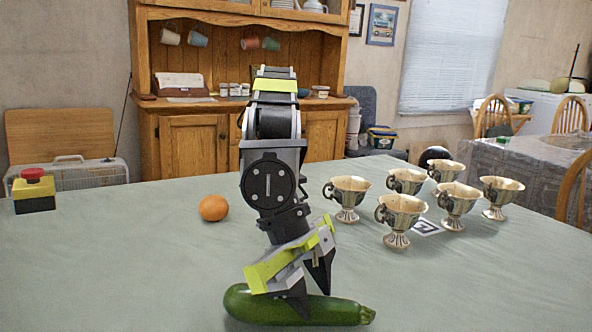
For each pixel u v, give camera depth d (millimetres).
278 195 426
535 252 757
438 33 3197
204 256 662
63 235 697
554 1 3961
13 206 793
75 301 531
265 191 425
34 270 592
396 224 714
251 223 793
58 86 1995
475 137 2016
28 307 513
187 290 571
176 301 545
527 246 779
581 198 1283
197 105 1945
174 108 1895
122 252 656
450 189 857
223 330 497
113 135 2127
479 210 944
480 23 3434
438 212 915
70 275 586
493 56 3645
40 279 572
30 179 772
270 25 2169
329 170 1166
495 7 3473
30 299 529
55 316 501
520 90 3751
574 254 760
